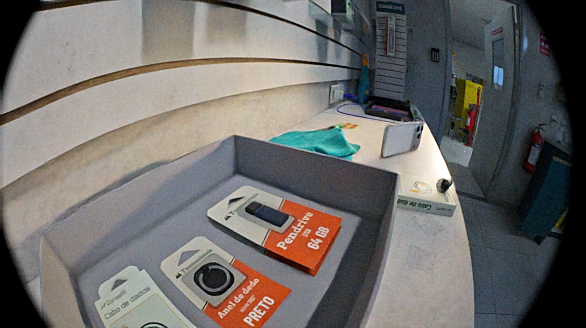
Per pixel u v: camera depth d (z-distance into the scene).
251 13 0.303
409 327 0.097
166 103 0.227
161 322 0.087
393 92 1.013
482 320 0.379
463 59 3.997
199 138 0.312
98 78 0.142
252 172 0.303
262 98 0.431
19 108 0.056
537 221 0.537
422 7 1.061
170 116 0.255
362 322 0.066
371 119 0.685
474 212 1.197
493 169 1.246
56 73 0.084
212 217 0.211
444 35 1.068
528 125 0.765
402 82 0.962
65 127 0.112
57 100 0.095
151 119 0.229
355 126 0.587
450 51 1.092
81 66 0.111
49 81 0.079
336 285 0.148
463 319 0.079
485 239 0.888
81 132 0.132
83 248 0.114
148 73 0.191
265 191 0.281
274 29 0.372
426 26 1.129
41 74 0.068
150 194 0.193
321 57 0.609
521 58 0.616
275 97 0.473
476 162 1.723
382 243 0.132
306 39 0.497
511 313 0.291
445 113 1.329
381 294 0.136
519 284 0.399
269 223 0.207
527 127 0.779
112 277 0.114
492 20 0.898
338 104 0.924
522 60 0.612
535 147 0.681
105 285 0.103
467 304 0.091
